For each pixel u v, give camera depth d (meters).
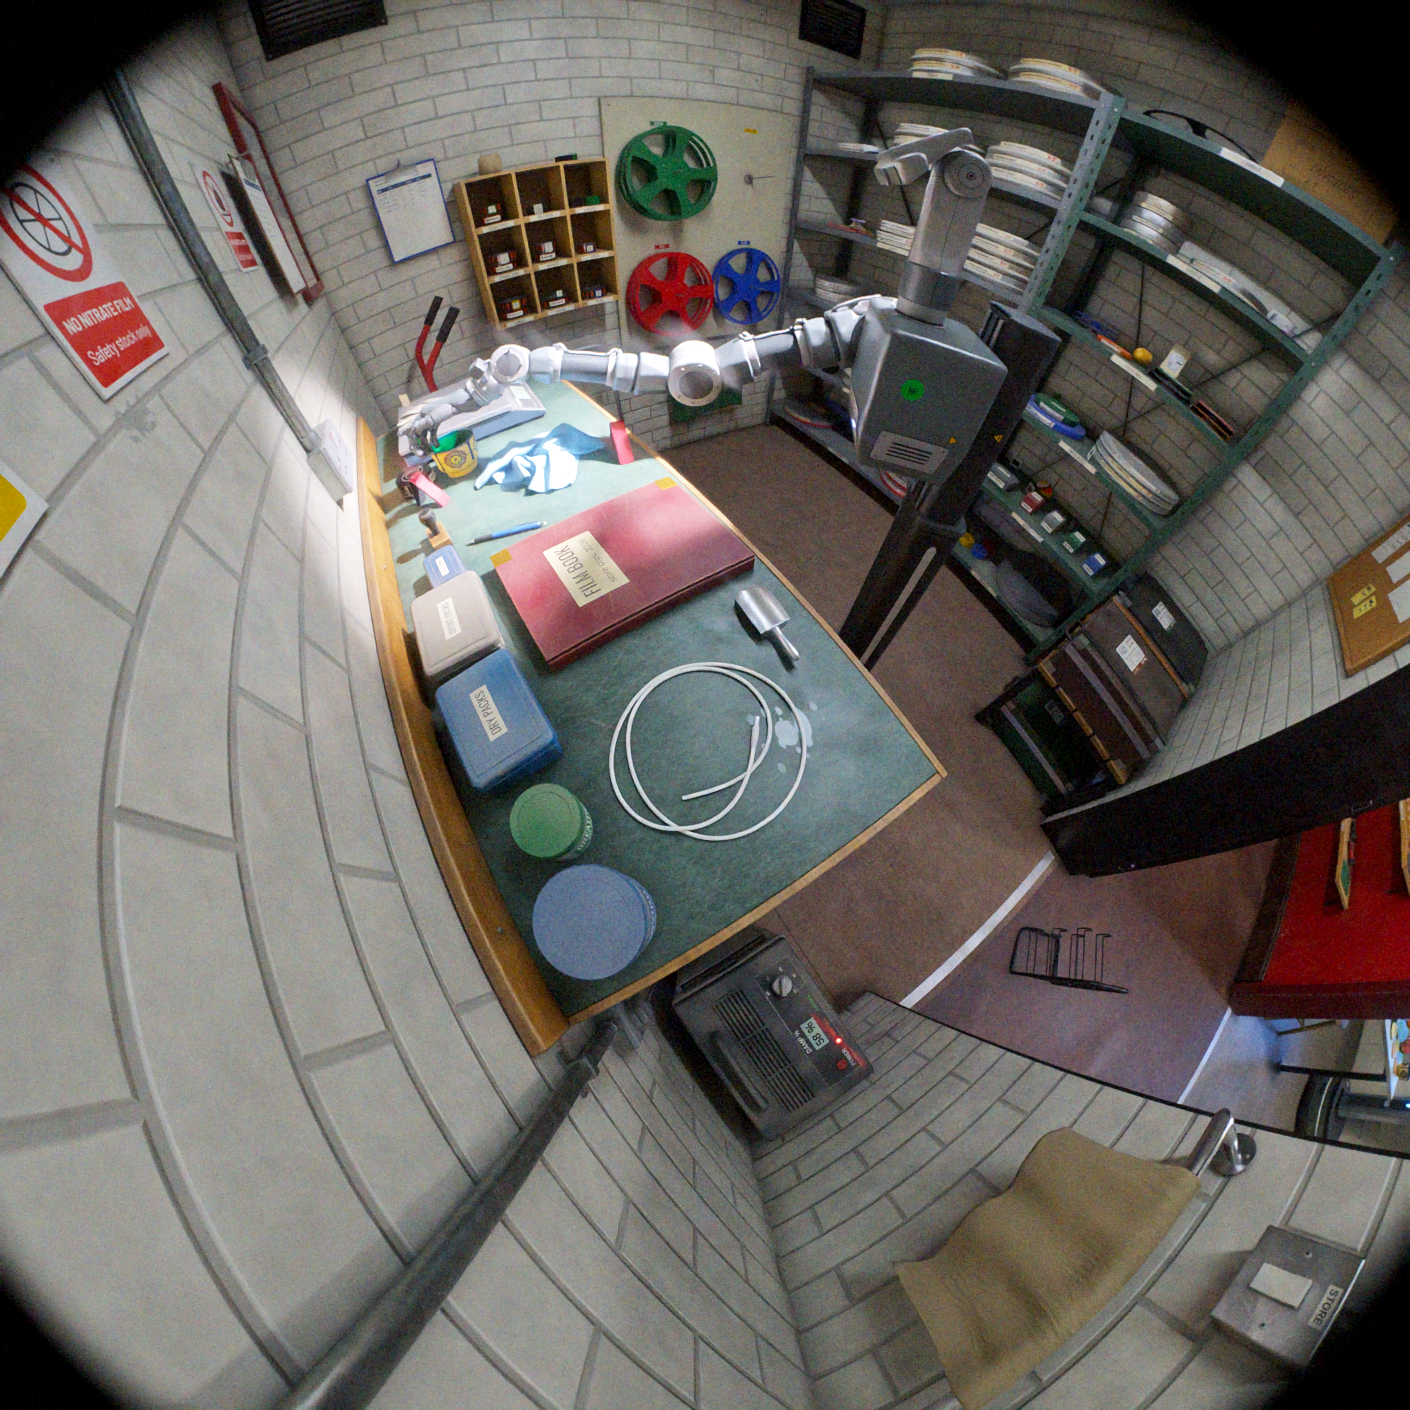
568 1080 0.291
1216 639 0.958
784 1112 0.592
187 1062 0.063
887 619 0.874
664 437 2.026
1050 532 1.244
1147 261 0.408
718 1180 0.426
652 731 0.494
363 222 0.537
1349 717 0.272
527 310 1.052
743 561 0.566
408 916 0.267
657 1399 0.074
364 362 0.947
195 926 0.098
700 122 0.620
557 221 0.824
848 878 1.285
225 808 0.143
